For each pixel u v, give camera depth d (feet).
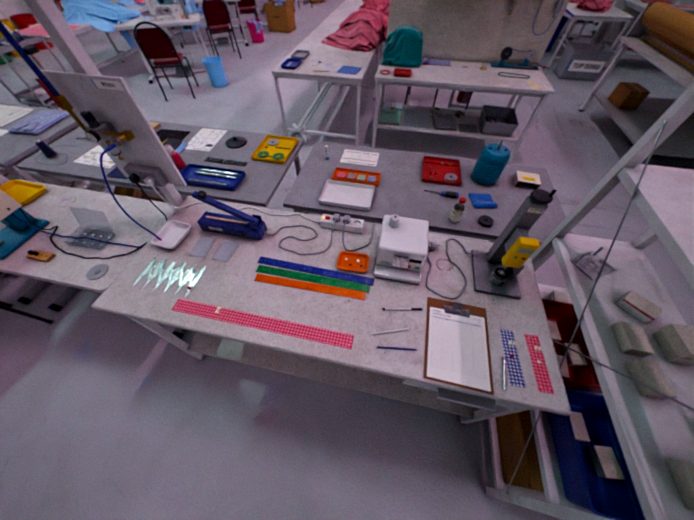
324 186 5.155
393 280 3.694
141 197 7.181
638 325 2.816
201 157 5.929
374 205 4.968
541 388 2.856
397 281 3.684
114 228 4.697
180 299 3.506
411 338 3.194
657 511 2.042
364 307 3.443
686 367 2.683
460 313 3.362
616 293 3.199
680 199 2.518
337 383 4.782
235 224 4.052
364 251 4.008
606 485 3.110
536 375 2.935
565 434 3.171
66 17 13.322
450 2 8.415
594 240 3.712
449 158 5.908
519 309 3.427
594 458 3.215
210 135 6.503
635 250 3.603
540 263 4.990
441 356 3.050
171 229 4.240
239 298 3.522
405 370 2.972
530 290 3.598
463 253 3.985
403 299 3.514
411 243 3.464
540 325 3.295
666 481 2.149
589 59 14.303
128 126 3.484
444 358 3.037
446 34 9.043
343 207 4.935
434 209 4.902
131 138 3.423
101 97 3.220
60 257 4.305
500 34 8.757
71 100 3.349
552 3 7.976
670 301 3.134
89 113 3.273
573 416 3.420
